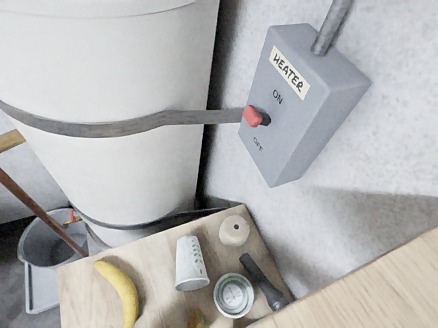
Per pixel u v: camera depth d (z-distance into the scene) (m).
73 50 0.325
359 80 0.295
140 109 0.440
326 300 0.159
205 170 1.062
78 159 0.513
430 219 0.282
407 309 0.163
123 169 0.555
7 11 0.283
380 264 0.178
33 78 0.355
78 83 0.364
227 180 0.848
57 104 0.393
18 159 1.055
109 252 0.622
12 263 1.329
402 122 0.283
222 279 0.608
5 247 1.367
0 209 1.249
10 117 0.475
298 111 0.329
